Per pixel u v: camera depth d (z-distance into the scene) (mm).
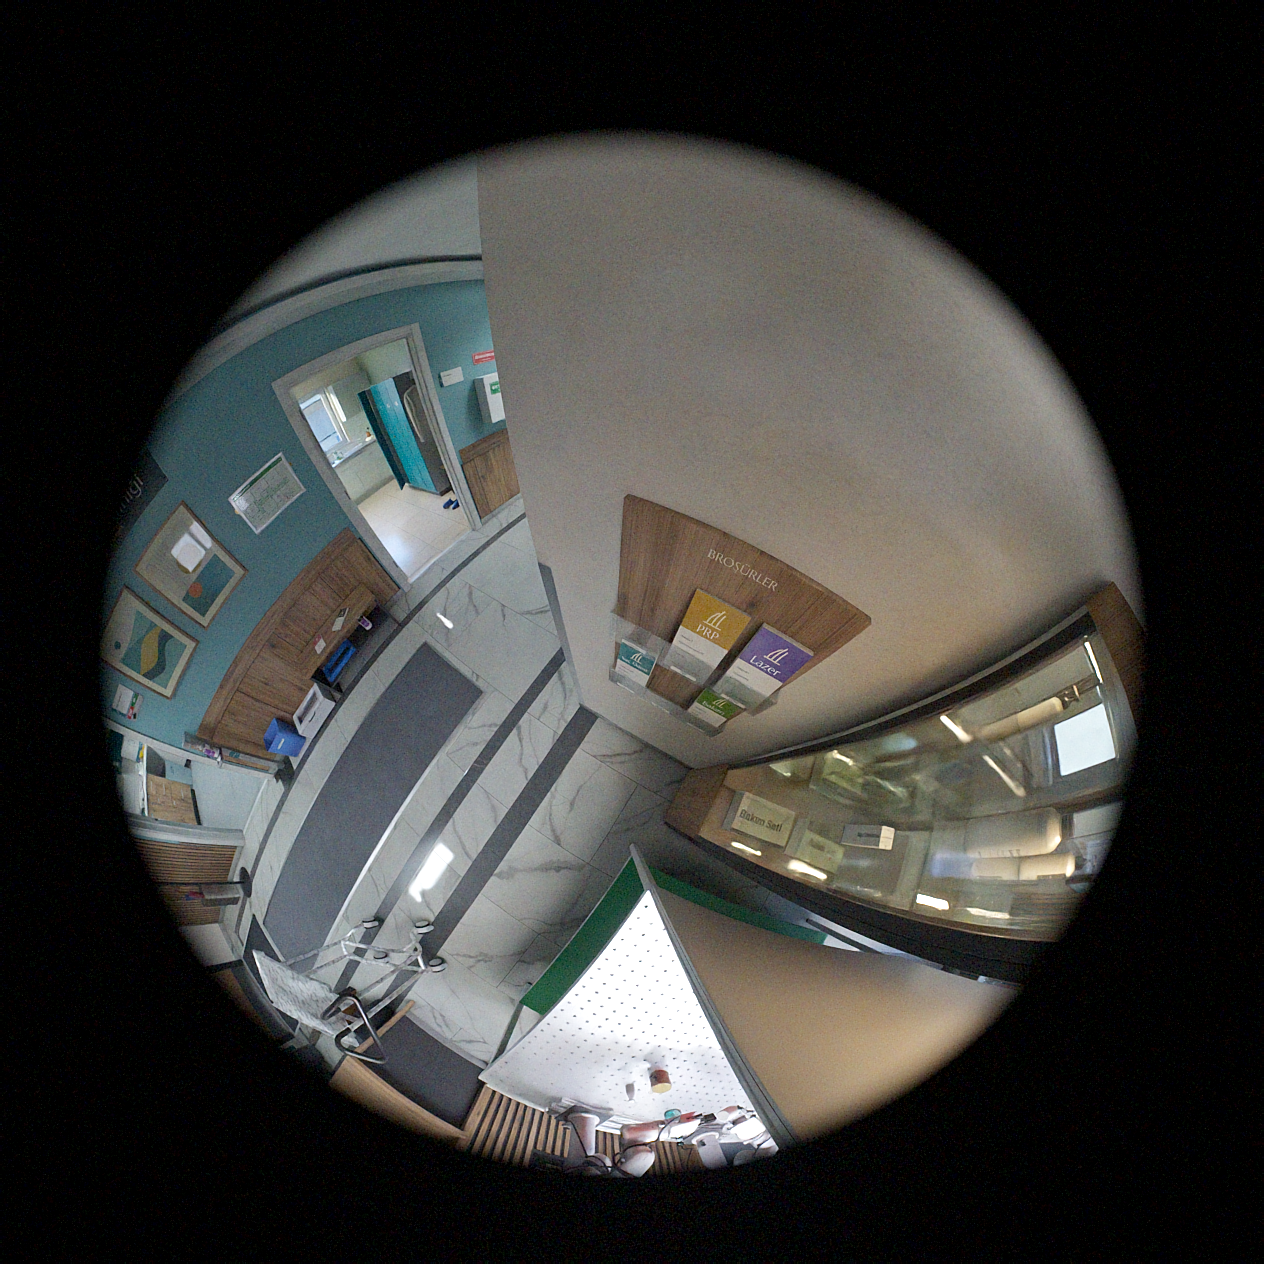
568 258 102
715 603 419
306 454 782
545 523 516
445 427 1601
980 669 193
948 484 119
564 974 821
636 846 1329
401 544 2546
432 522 2735
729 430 224
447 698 1746
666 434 263
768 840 828
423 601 2149
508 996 802
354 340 532
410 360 993
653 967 544
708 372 181
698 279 101
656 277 110
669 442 270
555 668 1917
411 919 970
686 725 1013
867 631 303
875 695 371
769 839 830
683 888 1104
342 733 1507
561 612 815
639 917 646
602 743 1689
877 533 209
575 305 155
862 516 208
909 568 206
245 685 880
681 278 104
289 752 1233
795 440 194
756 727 719
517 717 1731
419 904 1041
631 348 187
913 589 217
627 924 627
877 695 367
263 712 1063
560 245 87
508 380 269
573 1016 421
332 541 1285
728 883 1276
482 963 910
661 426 257
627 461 320
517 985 860
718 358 164
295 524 956
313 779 1274
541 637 2030
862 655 337
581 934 957
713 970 273
